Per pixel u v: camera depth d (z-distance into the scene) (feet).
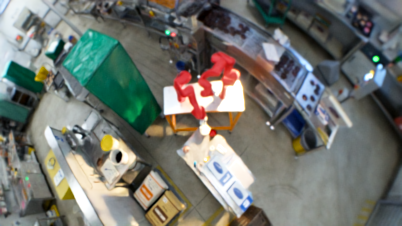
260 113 6.314
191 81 8.143
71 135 7.244
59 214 12.991
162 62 9.003
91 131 7.757
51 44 10.822
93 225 5.090
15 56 15.608
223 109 4.966
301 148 4.656
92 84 4.224
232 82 3.937
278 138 5.845
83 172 6.396
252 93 5.909
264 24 5.360
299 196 5.165
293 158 5.396
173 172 8.599
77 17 14.421
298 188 5.216
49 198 12.540
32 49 16.885
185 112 5.695
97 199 5.805
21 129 16.936
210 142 5.246
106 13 10.212
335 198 3.687
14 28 12.389
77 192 5.477
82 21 13.698
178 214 7.758
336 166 3.670
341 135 3.307
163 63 8.971
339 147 3.471
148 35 9.528
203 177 5.347
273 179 6.014
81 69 4.269
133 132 9.825
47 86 11.177
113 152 6.522
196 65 7.179
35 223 10.043
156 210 7.134
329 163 3.994
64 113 13.265
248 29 3.962
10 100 13.587
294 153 5.356
